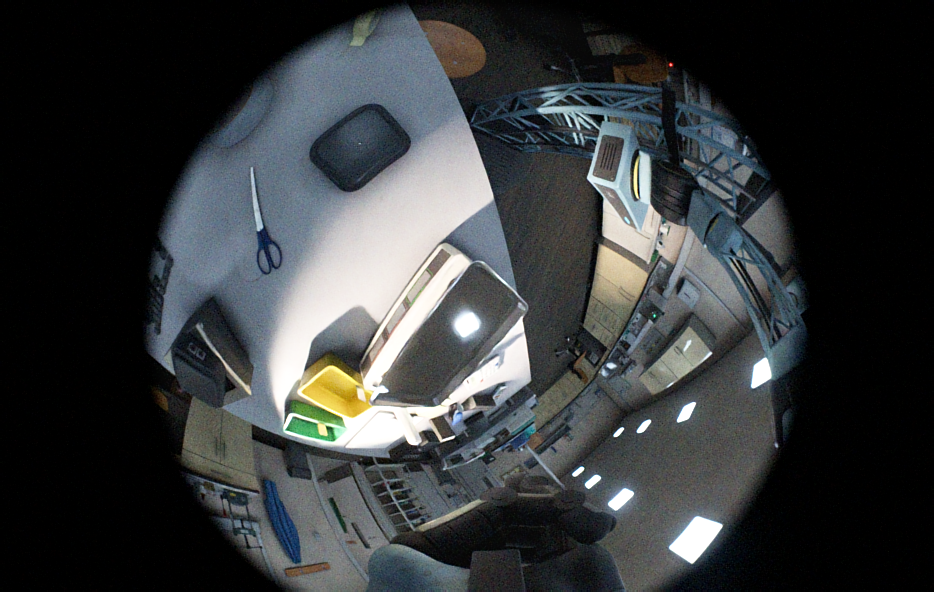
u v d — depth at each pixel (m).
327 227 0.197
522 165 0.757
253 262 0.133
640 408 3.695
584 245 2.063
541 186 1.234
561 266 2.050
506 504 0.074
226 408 0.134
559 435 5.031
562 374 5.638
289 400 0.296
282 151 0.070
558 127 0.331
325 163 0.116
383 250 0.275
